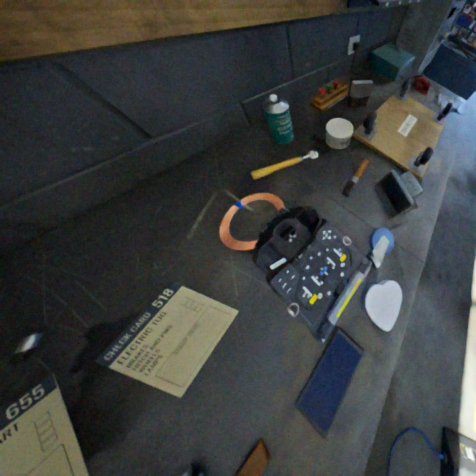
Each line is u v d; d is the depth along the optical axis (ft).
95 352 0.904
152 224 1.246
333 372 1.077
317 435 0.962
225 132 1.762
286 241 1.031
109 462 0.767
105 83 0.965
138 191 1.328
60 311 0.941
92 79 0.922
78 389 0.837
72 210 1.130
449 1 3.488
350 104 2.579
